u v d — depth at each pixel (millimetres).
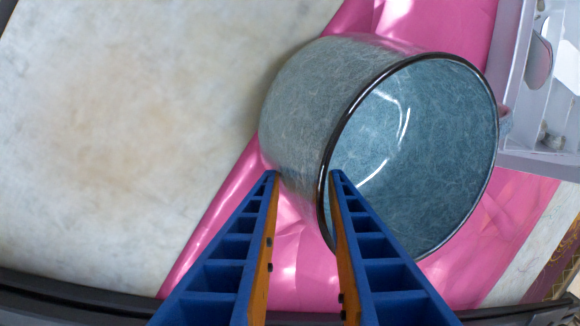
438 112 187
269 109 162
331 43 155
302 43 176
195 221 189
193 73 161
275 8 164
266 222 111
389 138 208
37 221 155
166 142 168
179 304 74
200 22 154
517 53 202
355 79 126
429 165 195
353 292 77
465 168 175
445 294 308
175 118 166
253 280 82
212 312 75
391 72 121
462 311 329
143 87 155
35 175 147
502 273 343
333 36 163
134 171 167
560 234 383
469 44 215
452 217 172
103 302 172
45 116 141
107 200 166
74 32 134
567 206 364
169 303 71
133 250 181
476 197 167
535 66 199
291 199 154
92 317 158
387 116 202
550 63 184
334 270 239
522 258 354
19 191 146
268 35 168
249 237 101
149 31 147
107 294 178
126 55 147
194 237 191
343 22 178
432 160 194
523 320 360
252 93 176
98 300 171
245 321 69
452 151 183
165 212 180
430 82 180
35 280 158
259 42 168
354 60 135
